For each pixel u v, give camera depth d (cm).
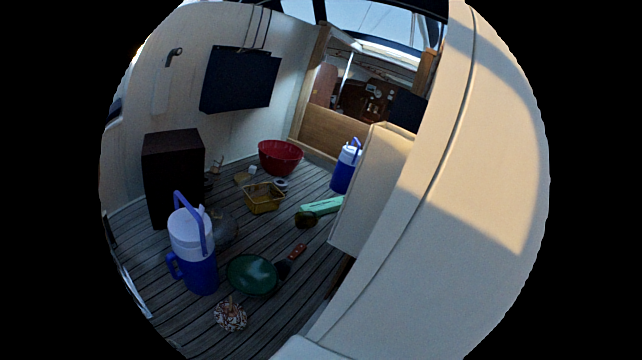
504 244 7.9
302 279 74.5
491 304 8.6
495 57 5.6
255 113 135.2
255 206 102.5
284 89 148.4
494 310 8.4
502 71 5.7
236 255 74.2
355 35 186.1
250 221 93.0
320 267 82.2
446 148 8.8
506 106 6.3
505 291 7.8
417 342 12.4
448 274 10.0
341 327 15.5
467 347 9.9
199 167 69.4
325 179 147.7
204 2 51.3
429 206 9.7
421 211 10.0
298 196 121.5
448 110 8.1
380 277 12.2
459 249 9.4
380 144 28.5
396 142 27.4
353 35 187.2
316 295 69.6
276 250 83.4
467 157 8.2
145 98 58.8
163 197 63.0
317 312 63.4
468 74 7.0
